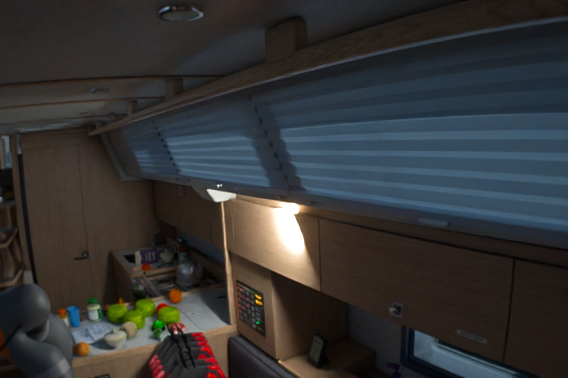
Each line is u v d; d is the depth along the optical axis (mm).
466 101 592
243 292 1998
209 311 2358
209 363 1811
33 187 3313
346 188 971
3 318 1034
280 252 1657
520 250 836
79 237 3548
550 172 519
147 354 1893
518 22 311
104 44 667
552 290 759
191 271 2849
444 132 652
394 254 1152
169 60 882
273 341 1819
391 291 1172
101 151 3610
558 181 517
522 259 830
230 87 801
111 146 3581
